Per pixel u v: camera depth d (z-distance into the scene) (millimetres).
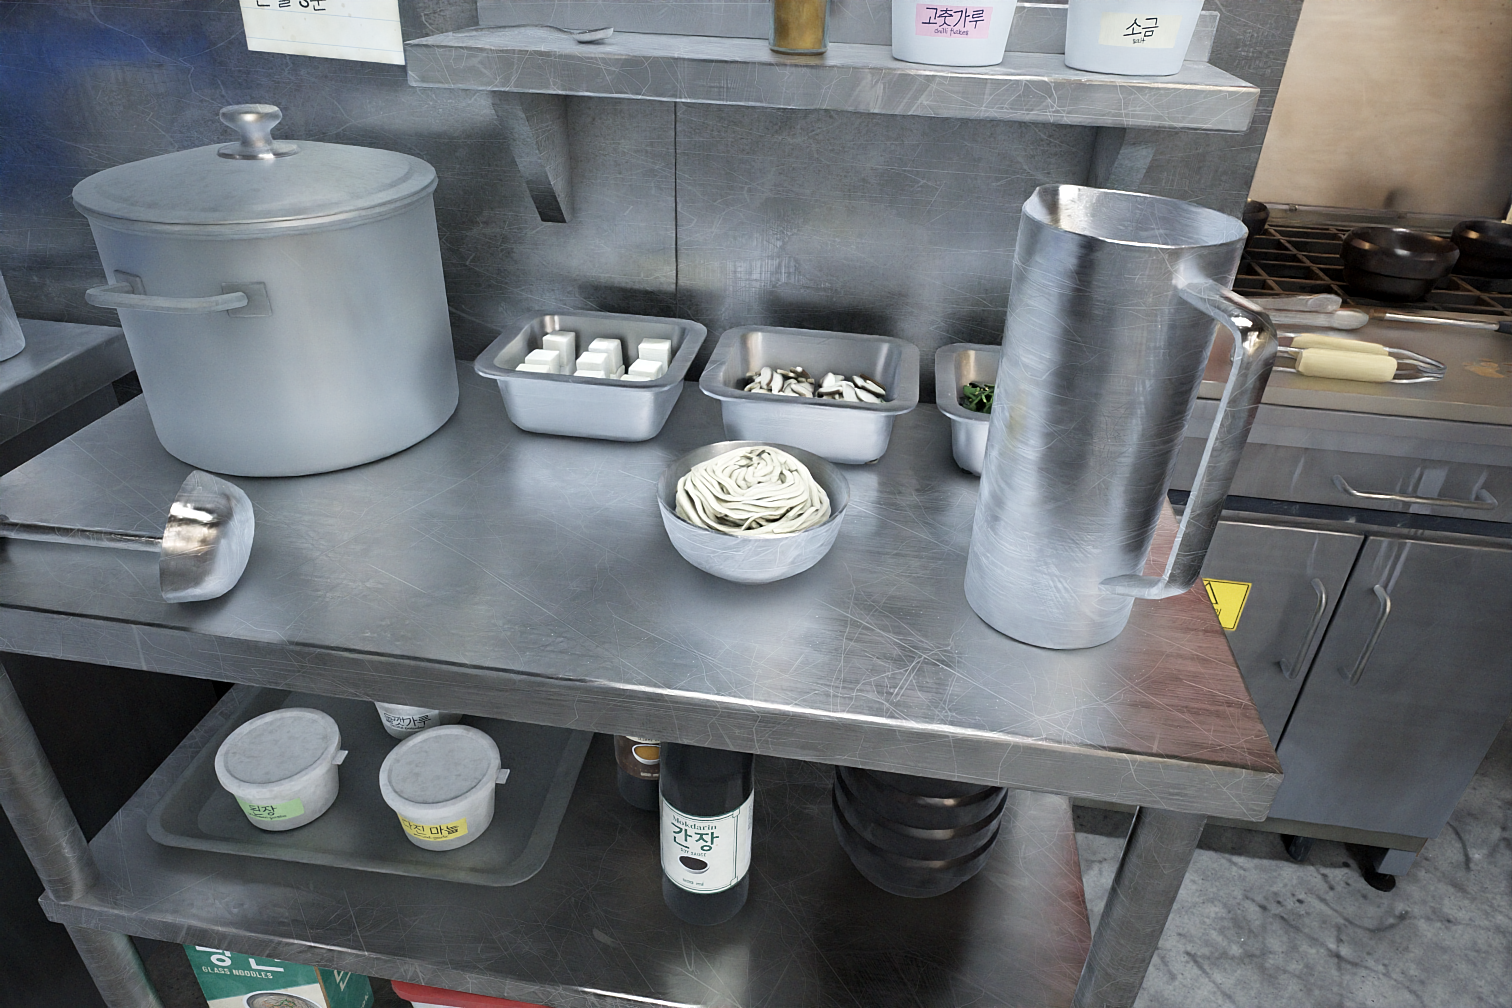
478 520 713
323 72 877
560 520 717
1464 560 1166
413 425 794
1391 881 1481
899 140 832
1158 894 604
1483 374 1151
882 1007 748
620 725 579
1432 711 1281
